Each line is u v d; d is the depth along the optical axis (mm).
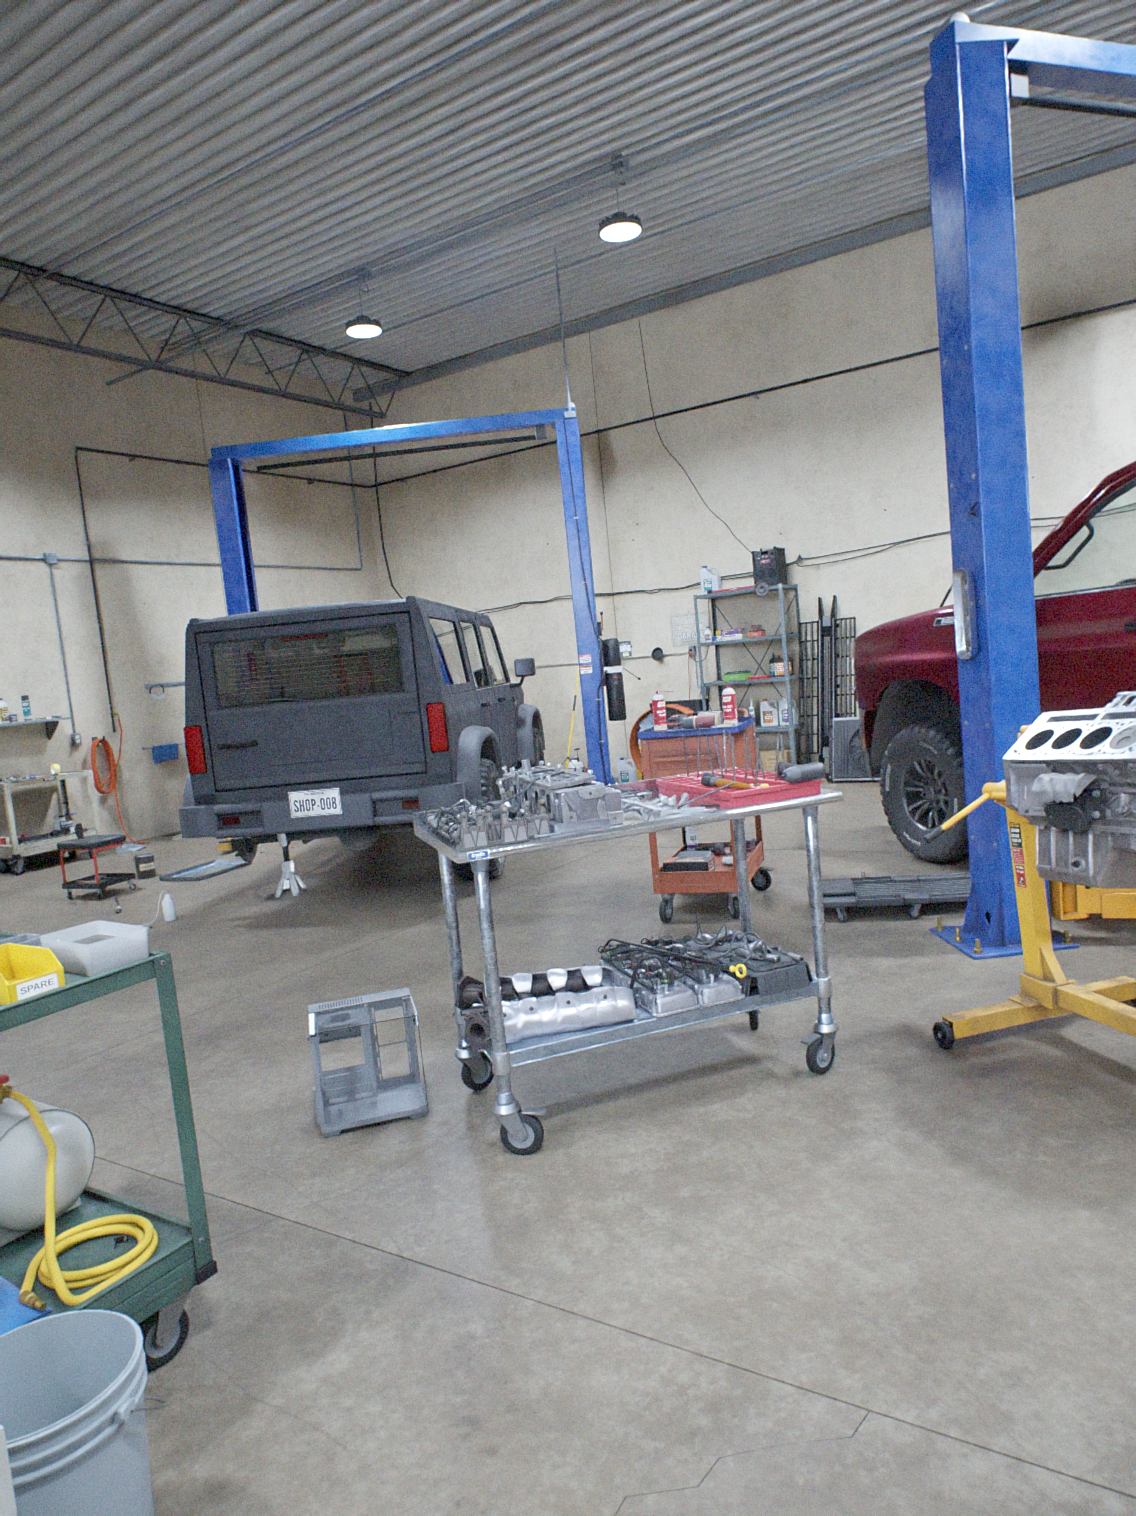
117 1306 1937
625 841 7515
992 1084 2989
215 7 5514
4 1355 1640
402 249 8676
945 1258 2187
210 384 11077
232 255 8643
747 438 10252
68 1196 2142
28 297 9105
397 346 11450
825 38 6379
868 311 9454
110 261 8576
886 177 8412
